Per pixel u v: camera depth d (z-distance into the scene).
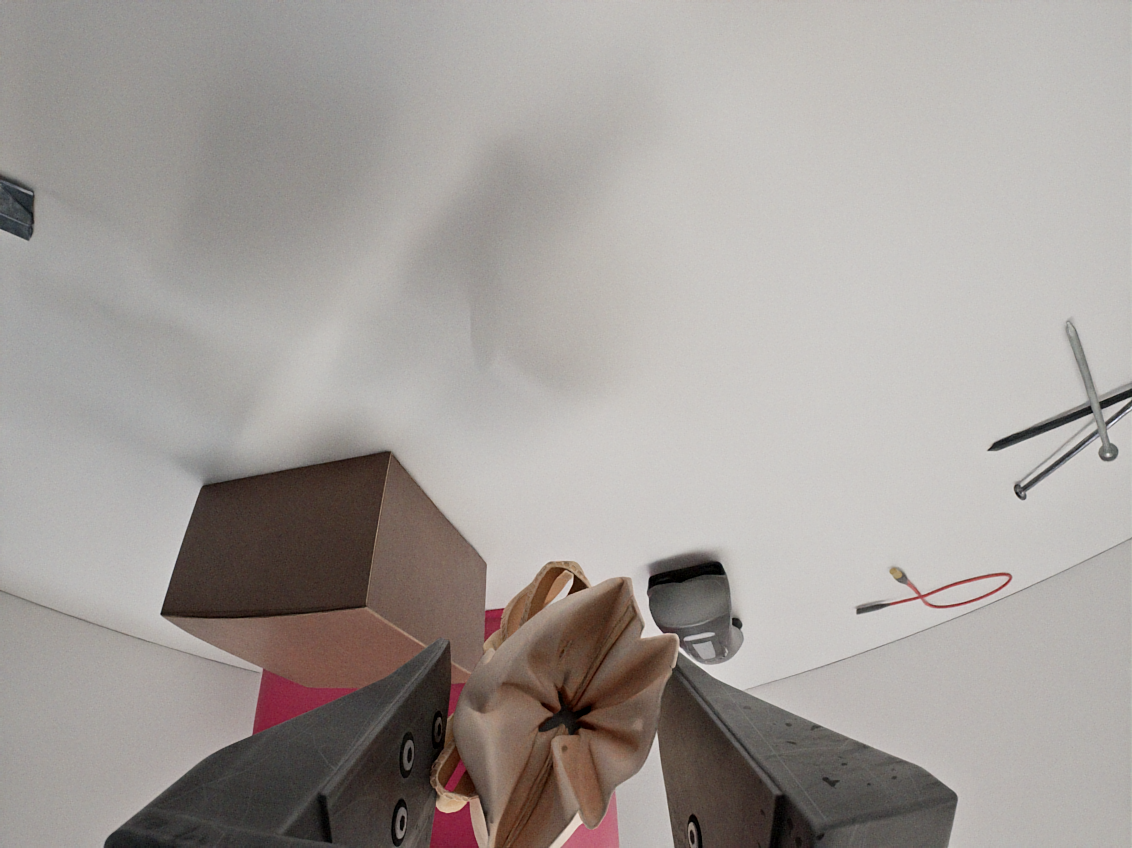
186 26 0.105
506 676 0.110
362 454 0.257
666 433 0.254
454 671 0.286
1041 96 0.126
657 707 0.102
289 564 0.227
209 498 0.265
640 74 0.131
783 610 0.469
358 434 0.245
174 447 0.246
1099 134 0.132
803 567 0.392
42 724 0.410
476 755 0.099
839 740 0.070
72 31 0.098
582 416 0.242
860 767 0.062
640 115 0.140
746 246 0.176
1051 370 0.228
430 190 0.155
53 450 0.242
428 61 0.124
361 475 0.249
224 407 0.225
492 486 0.283
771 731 0.075
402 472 0.262
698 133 0.145
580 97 0.135
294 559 0.228
